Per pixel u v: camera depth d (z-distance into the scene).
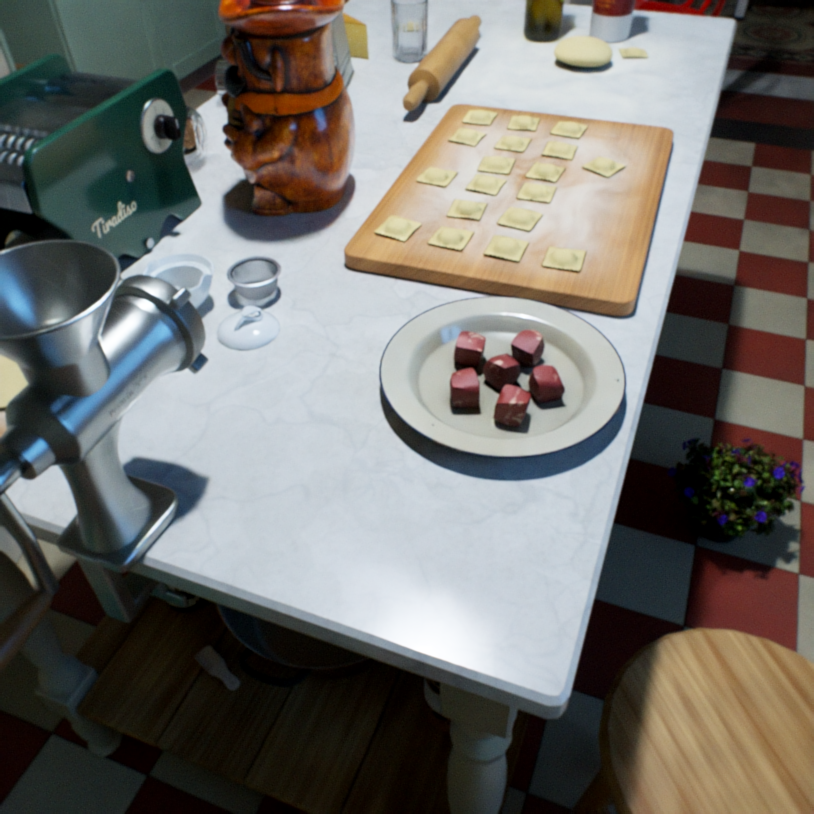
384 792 1.072
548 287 0.841
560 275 0.857
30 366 0.496
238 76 0.917
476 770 0.771
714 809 0.804
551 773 1.277
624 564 1.572
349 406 0.740
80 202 0.824
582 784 1.263
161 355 0.586
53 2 2.579
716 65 1.349
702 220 2.542
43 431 0.510
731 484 1.462
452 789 0.819
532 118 1.140
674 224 0.967
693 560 1.582
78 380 0.517
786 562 1.566
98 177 0.840
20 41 2.729
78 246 0.527
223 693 1.183
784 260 2.359
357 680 1.193
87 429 0.527
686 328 2.129
